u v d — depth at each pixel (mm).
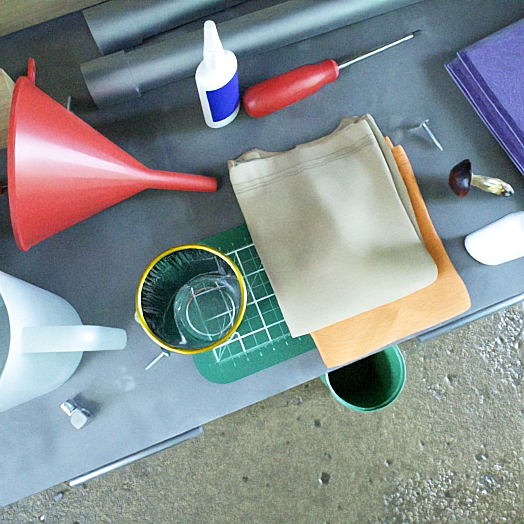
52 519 1166
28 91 328
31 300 409
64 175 334
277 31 420
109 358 401
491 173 431
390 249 388
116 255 416
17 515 1168
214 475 1185
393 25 457
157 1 418
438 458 1193
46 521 1165
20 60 449
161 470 1187
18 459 386
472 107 442
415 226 404
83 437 389
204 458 1191
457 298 393
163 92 444
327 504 1174
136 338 404
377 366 1150
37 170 318
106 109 440
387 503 1174
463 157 433
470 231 421
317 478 1184
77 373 398
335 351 387
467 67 436
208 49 336
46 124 325
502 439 1202
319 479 1184
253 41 420
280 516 1169
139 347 402
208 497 1176
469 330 1249
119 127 437
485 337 1247
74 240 418
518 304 1262
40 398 395
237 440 1201
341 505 1174
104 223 421
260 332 402
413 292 395
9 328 405
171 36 454
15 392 396
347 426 1206
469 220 423
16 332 404
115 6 413
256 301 407
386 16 458
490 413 1216
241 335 401
